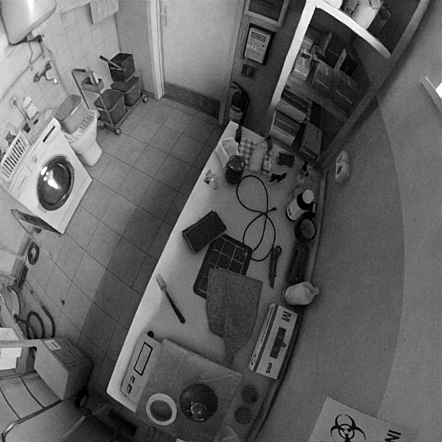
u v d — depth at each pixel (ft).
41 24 1.412
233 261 2.446
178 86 6.791
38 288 4.115
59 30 2.476
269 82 4.853
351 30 2.472
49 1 1.125
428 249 0.713
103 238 5.095
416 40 0.707
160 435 1.754
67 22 2.548
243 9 3.309
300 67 2.143
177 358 1.797
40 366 2.424
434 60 0.516
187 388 1.556
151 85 6.648
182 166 6.239
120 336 4.323
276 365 1.897
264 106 5.623
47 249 4.591
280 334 2.026
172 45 5.262
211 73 5.808
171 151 6.380
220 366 1.869
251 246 2.554
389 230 1.203
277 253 2.534
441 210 0.636
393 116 1.354
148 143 6.375
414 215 0.925
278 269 2.503
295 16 2.951
